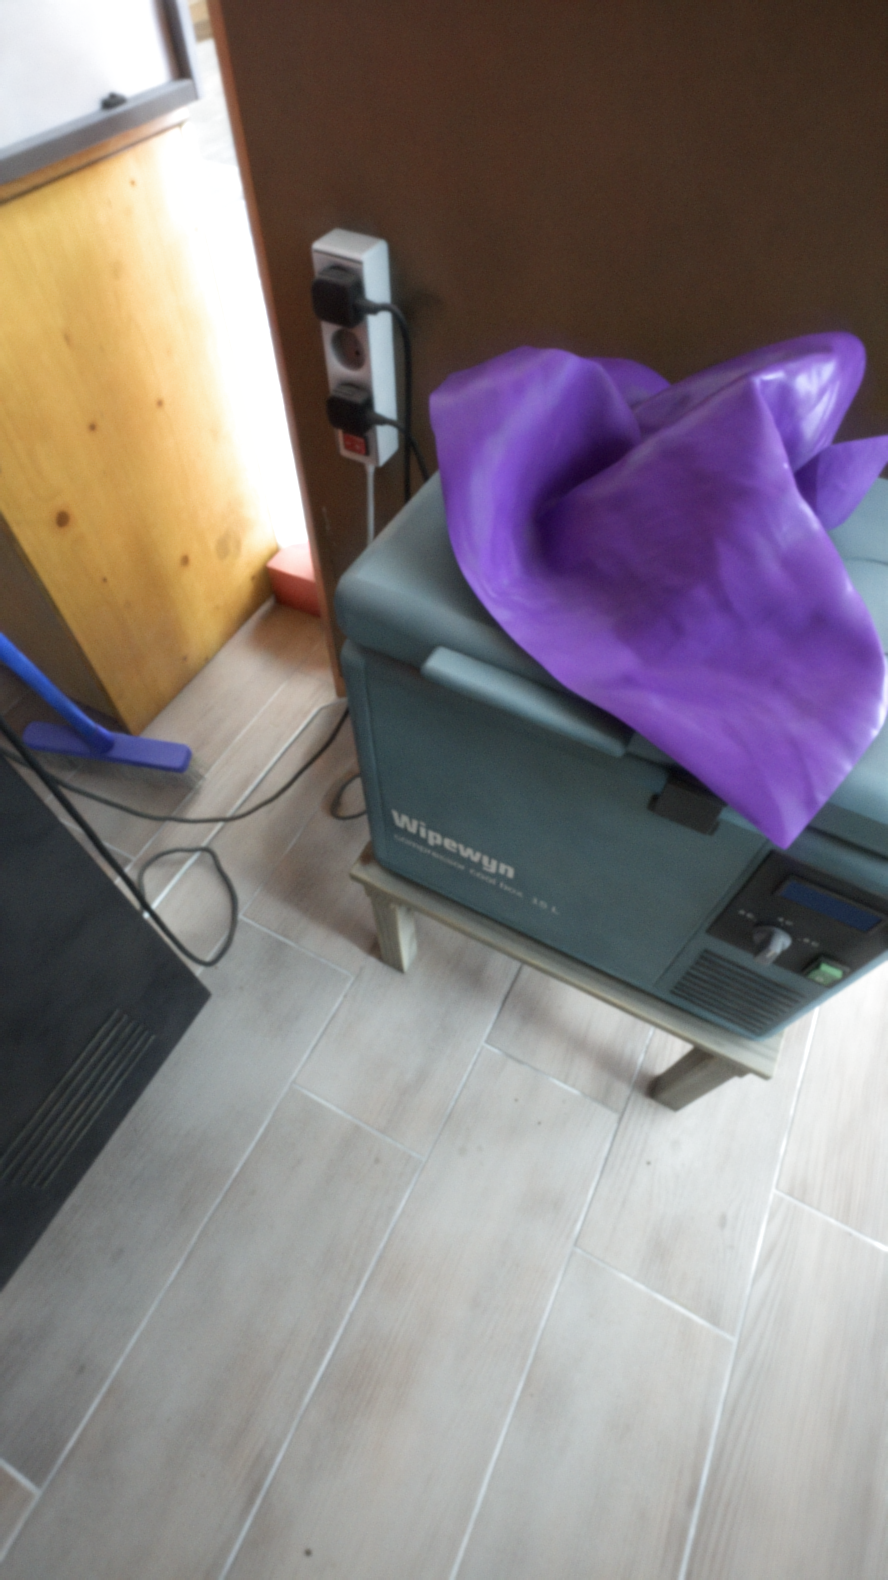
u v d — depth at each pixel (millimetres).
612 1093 939
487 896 689
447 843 640
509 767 504
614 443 445
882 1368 790
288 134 617
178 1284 819
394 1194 872
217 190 2529
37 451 861
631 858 520
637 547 406
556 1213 864
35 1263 827
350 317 648
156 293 920
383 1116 919
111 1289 815
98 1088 773
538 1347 793
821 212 497
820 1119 925
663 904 548
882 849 395
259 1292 816
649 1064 959
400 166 596
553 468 452
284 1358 784
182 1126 908
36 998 625
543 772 489
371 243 639
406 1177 882
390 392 752
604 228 562
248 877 1097
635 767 447
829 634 387
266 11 559
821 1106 934
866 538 481
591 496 417
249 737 1238
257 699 1284
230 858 1113
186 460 1079
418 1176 883
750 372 381
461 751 517
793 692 389
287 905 1073
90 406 900
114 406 931
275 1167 885
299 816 1156
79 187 785
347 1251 839
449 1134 909
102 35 742
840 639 386
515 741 477
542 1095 936
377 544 470
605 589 424
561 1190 877
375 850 734
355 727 563
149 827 1140
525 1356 789
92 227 814
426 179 594
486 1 496
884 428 577
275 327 768
